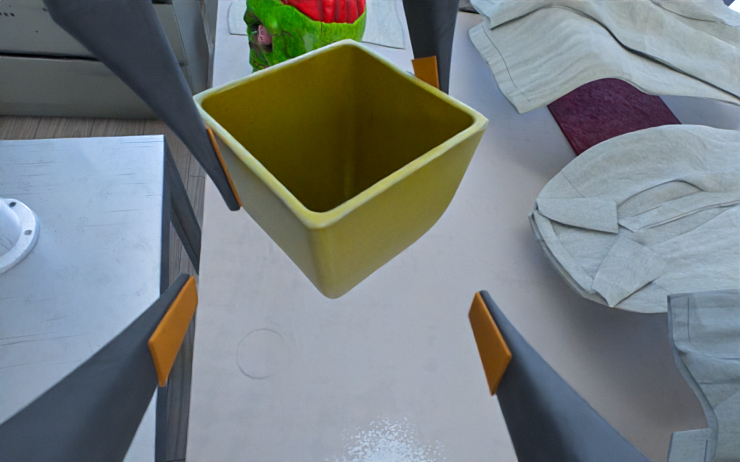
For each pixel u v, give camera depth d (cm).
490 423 46.2
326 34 52.7
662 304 42.2
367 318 49.8
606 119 79.1
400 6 86.5
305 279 50.9
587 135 75.5
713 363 33.5
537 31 62.8
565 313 55.5
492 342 11.6
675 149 51.9
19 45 125.1
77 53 130.0
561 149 72.7
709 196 47.9
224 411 41.9
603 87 84.6
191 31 148.6
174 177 70.5
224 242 51.4
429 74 16.8
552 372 10.0
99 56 11.0
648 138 53.4
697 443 32.2
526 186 66.4
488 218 61.5
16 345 47.2
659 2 69.0
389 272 53.6
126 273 53.8
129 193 59.8
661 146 52.7
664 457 48.0
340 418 43.6
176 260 134.4
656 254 45.6
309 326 48.0
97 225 56.4
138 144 64.5
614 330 55.6
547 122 75.9
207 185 55.2
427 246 56.8
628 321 56.8
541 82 60.2
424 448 43.6
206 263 49.6
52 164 59.9
